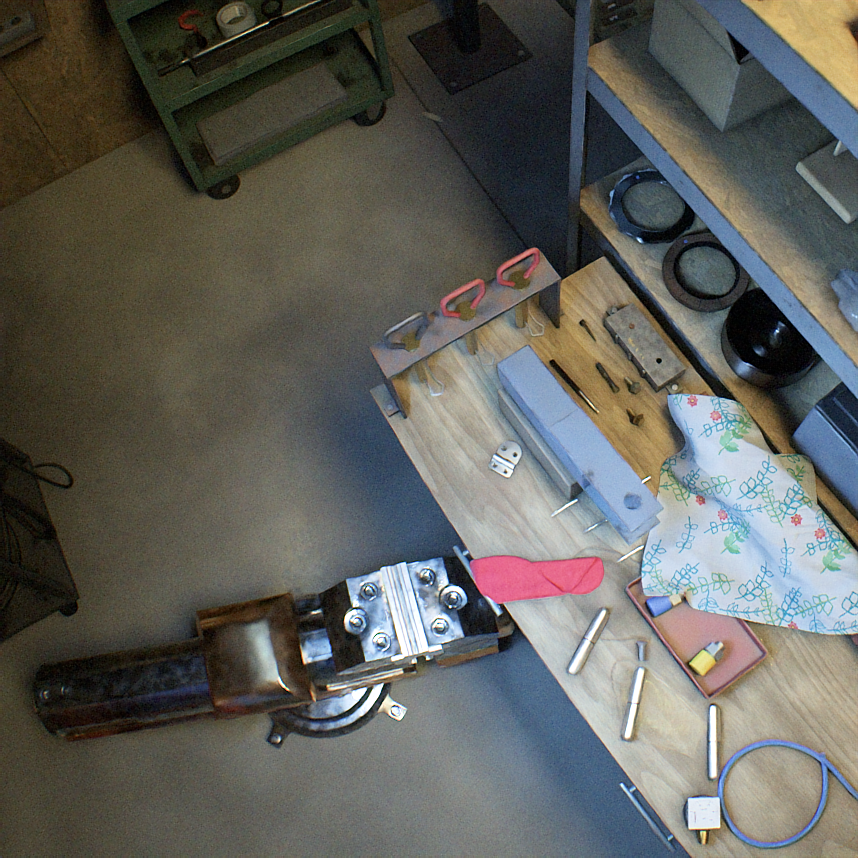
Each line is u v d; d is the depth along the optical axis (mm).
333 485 2169
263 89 2688
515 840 1704
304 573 2021
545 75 3074
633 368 1504
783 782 1120
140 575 1944
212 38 2358
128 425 2176
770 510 1281
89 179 2627
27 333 2283
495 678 1932
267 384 2309
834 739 1163
